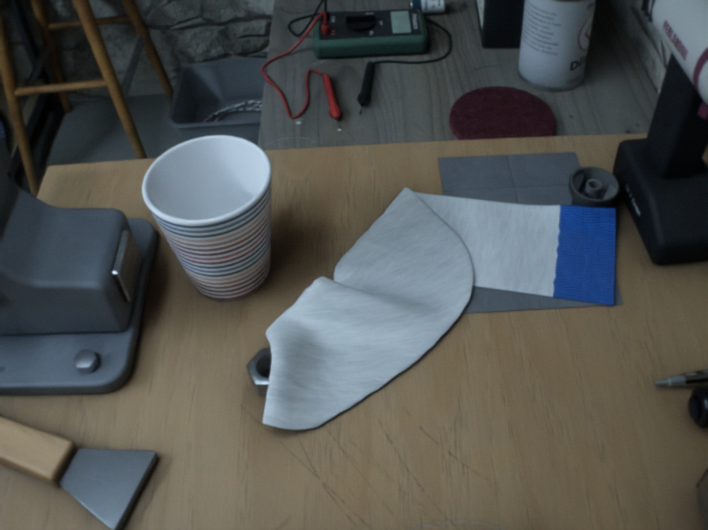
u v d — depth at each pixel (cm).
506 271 60.6
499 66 99.9
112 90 182.4
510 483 49.1
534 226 63.6
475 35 105.1
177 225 52.4
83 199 69.2
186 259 56.4
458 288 59.5
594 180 63.8
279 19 110.4
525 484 49.0
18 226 54.2
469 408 53.0
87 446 52.3
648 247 60.6
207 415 53.6
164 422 53.4
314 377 53.9
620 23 106.1
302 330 57.1
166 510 48.9
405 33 100.7
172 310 60.1
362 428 52.4
